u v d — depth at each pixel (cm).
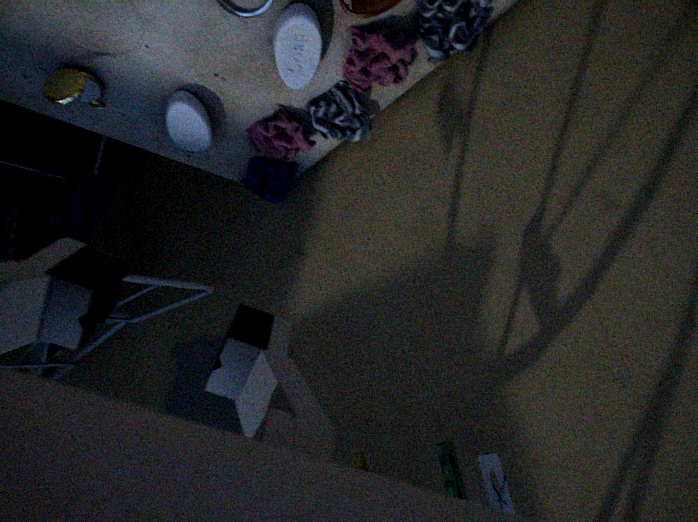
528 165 41.8
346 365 54.7
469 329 43.2
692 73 33.4
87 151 159.7
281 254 70.0
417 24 45.0
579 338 35.8
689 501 29.0
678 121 33.5
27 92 43.9
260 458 5.4
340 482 5.7
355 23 43.5
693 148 32.5
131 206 135.8
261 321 9.6
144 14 38.4
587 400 34.5
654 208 33.6
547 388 36.9
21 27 37.5
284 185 67.2
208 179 96.5
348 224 59.4
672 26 35.0
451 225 47.0
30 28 37.7
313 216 65.6
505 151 43.9
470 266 44.4
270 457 5.5
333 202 62.7
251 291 74.6
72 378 149.5
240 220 82.1
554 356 36.9
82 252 8.6
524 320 39.3
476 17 44.3
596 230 36.3
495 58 46.8
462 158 47.6
